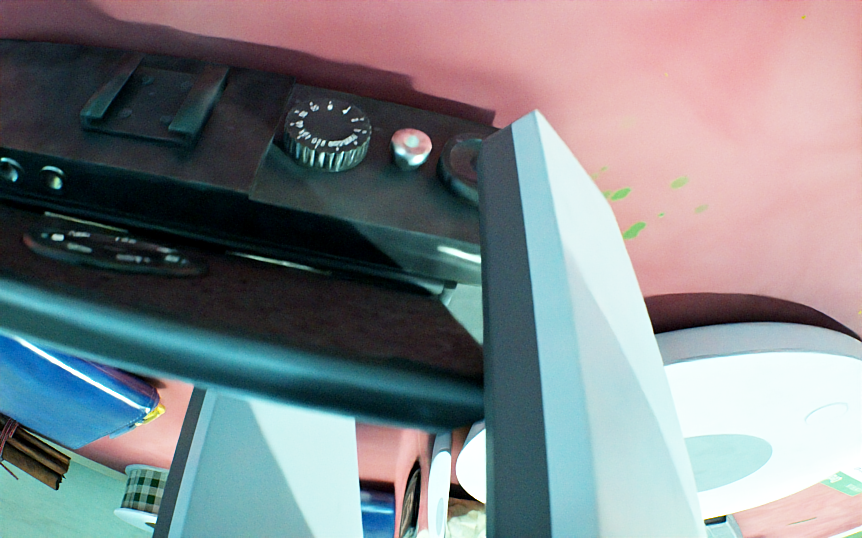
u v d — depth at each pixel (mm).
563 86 113
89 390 208
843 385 163
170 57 105
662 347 164
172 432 279
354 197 96
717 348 156
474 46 108
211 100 95
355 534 79
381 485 206
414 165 102
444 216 98
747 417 182
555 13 101
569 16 101
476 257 97
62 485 367
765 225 136
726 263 149
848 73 98
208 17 105
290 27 107
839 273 147
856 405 174
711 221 138
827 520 374
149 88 97
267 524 68
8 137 85
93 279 53
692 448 204
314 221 94
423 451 206
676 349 161
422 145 100
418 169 103
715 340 159
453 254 97
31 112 89
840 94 103
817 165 119
